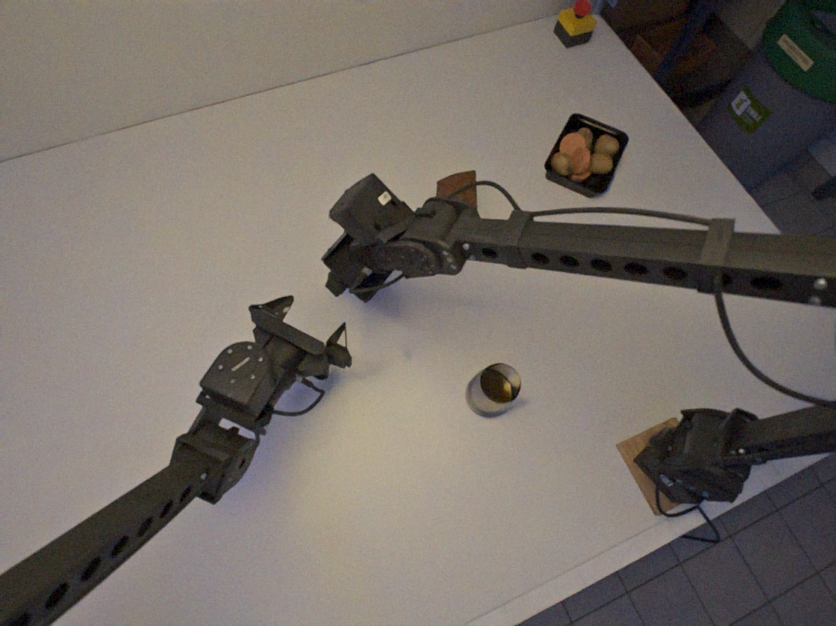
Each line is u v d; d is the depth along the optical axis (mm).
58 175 872
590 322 796
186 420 706
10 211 838
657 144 959
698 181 925
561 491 687
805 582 1323
